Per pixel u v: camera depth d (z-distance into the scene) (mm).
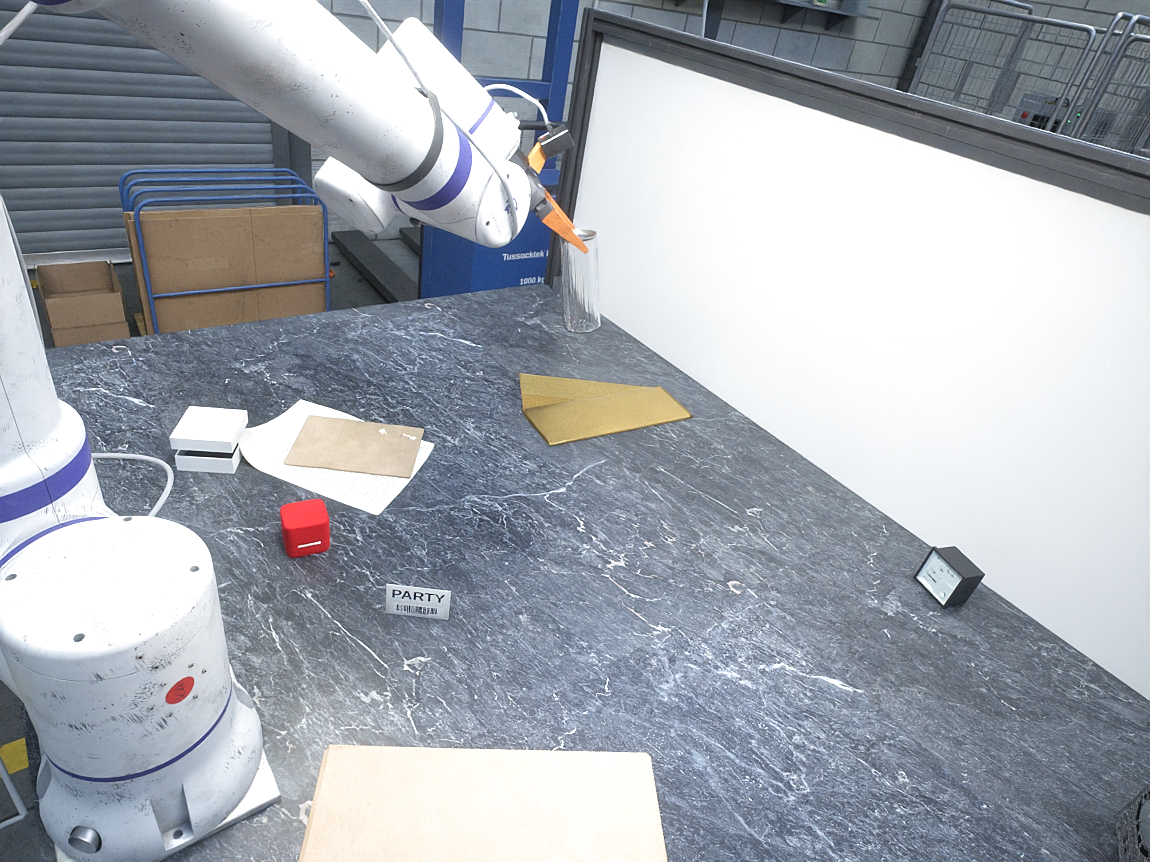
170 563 612
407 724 842
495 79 2673
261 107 560
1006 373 1126
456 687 894
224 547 1020
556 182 2851
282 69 528
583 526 1184
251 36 496
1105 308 1003
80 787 629
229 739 711
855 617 1112
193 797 675
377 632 943
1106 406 1028
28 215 3049
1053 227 1032
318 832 579
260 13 492
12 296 560
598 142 1761
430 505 1165
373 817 596
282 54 520
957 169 1118
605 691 925
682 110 1528
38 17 2739
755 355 1517
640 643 1000
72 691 554
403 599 957
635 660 974
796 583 1154
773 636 1051
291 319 1602
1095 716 1025
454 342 1637
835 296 1336
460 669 916
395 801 610
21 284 574
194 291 2661
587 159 1807
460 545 1101
